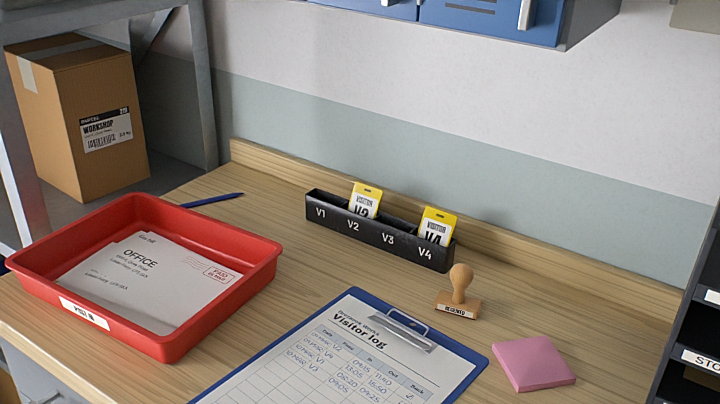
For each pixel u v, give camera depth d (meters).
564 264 0.902
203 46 1.132
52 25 0.887
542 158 0.873
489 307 0.867
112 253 0.933
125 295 0.852
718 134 0.732
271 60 1.092
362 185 1.003
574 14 0.582
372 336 0.804
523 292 0.898
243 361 0.765
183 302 0.840
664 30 0.720
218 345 0.788
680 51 0.719
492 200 0.949
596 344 0.807
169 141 1.365
